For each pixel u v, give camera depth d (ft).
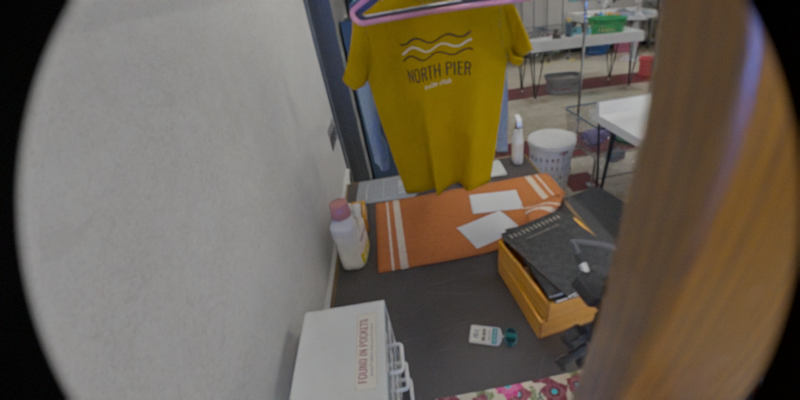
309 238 3.898
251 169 2.700
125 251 1.315
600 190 7.983
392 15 2.179
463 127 3.640
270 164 3.114
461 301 3.788
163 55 1.742
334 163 6.014
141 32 1.566
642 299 0.407
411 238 4.816
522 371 3.013
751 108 0.236
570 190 10.395
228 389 1.845
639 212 0.391
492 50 3.287
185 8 1.999
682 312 0.370
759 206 0.293
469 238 4.626
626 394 0.478
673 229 0.336
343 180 6.591
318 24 8.517
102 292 1.157
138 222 1.420
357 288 4.182
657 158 0.345
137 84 1.516
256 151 2.850
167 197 1.649
